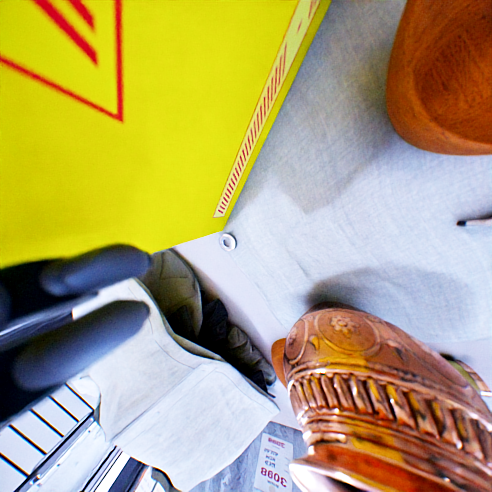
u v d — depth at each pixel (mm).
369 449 52
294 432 360
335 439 60
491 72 64
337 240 130
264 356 262
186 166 67
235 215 162
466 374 116
